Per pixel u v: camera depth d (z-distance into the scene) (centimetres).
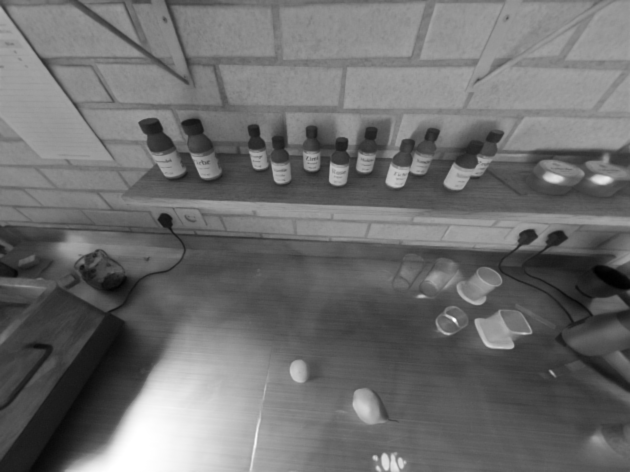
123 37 29.4
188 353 60.0
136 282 74.4
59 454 46.8
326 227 72.5
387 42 37.5
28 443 43.8
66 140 54.8
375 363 58.1
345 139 38.3
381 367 57.5
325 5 34.8
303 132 49.9
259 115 48.0
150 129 38.9
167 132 52.1
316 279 75.6
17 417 42.0
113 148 56.5
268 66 41.4
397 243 76.4
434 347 60.7
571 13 33.7
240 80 43.2
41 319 45.0
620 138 46.2
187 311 68.1
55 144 55.9
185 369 57.4
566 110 43.3
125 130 52.4
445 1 33.7
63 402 49.6
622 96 40.8
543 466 45.2
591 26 34.4
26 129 53.4
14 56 42.3
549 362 58.0
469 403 52.2
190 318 66.6
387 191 43.5
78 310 51.8
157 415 51.1
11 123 52.5
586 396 53.0
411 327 64.4
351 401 52.7
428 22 35.6
